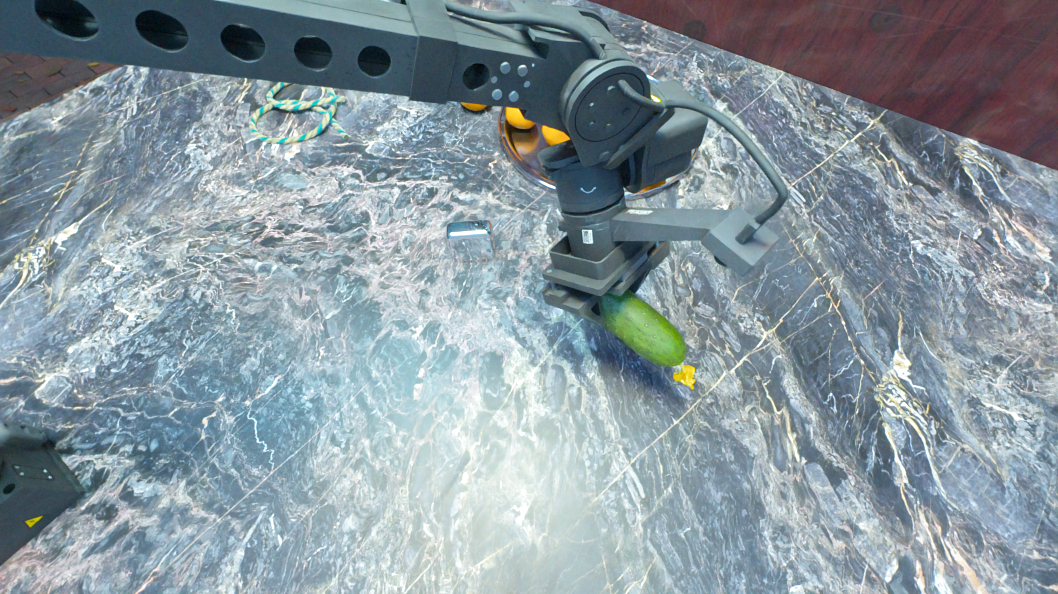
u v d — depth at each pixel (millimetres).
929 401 514
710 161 724
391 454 482
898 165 720
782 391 520
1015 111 695
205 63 185
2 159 722
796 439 491
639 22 949
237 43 205
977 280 603
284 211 665
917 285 598
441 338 555
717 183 698
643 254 393
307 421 500
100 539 439
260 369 533
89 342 551
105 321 566
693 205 673
